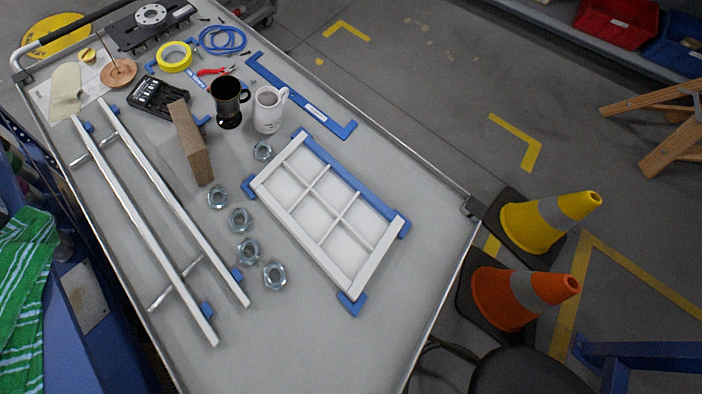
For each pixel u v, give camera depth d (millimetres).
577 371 1193
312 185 753
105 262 1034
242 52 1070
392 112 1936
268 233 707
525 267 1411
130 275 651
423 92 2040
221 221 722
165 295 614
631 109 1804
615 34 2034
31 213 725
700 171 1722
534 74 2157
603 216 1560
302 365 568
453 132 1852
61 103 910
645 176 1698
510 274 1212
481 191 1629
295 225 695
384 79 2105
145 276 651
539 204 1370
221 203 728
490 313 1262
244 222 702
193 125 706
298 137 835
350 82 2083
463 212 740
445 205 754
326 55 2239
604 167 1727
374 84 2076
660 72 1918
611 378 1069
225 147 842
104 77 967
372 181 789
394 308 623
